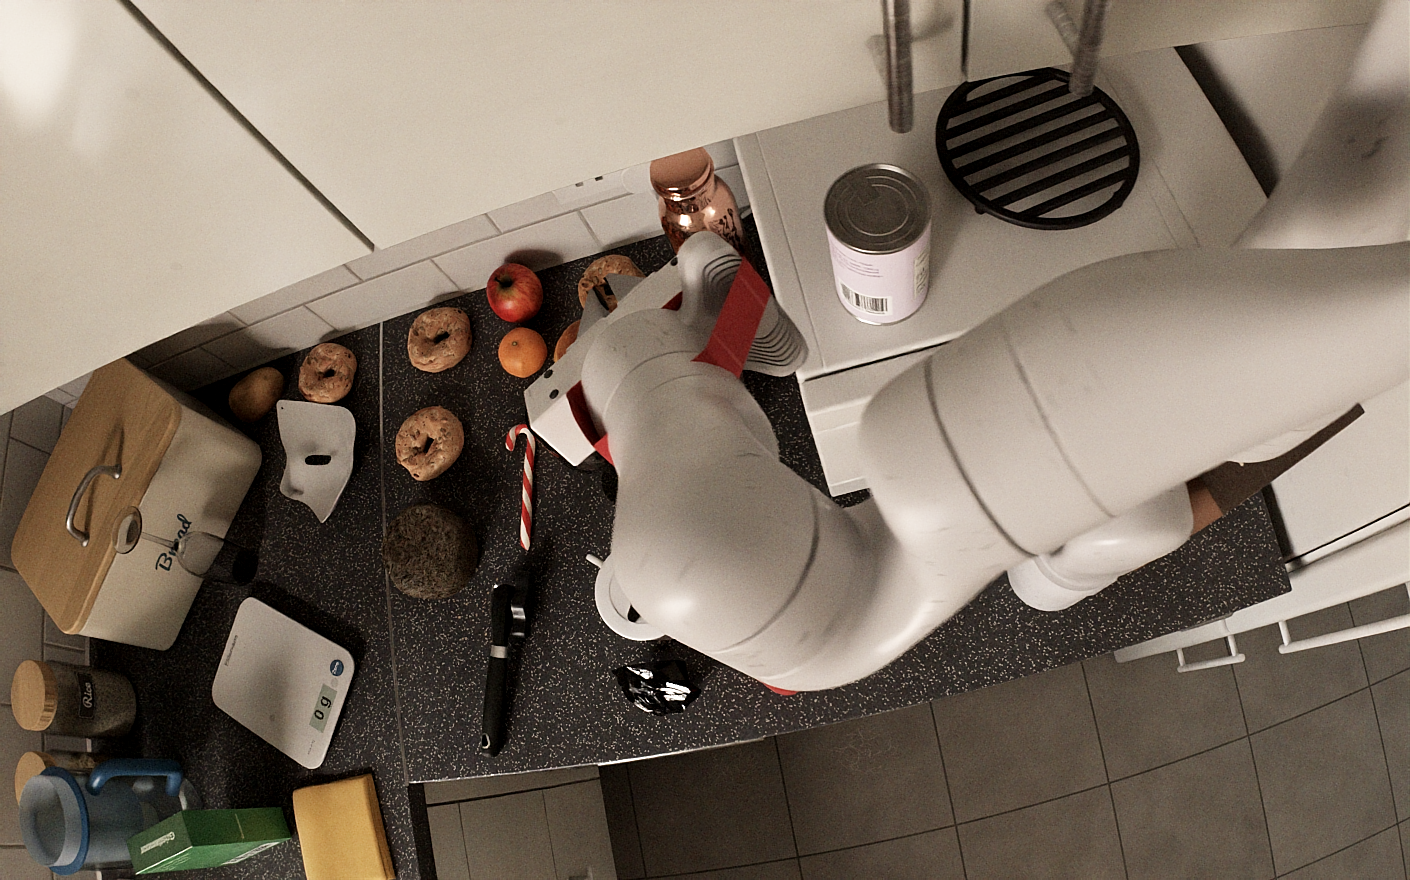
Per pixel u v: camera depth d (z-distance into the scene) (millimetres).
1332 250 169
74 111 281
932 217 651
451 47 318
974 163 641
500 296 961
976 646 773
